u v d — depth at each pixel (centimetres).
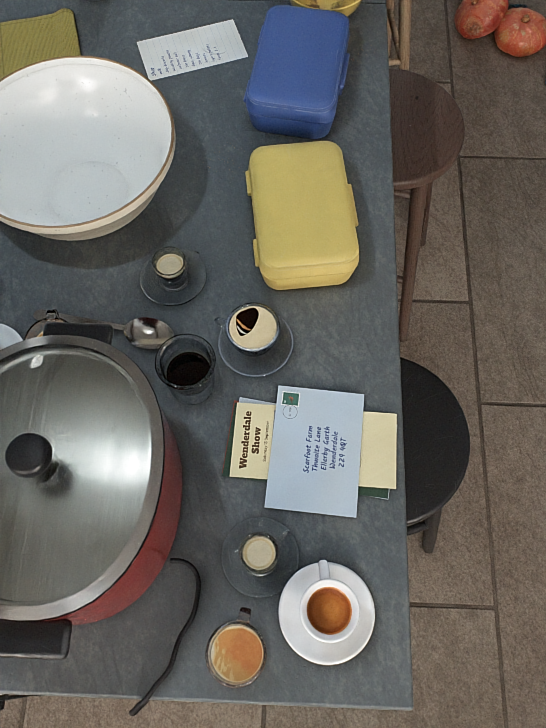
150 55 114.0
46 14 117.9
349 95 110.6
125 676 77.7
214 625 79.7
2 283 97.5
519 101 228.2
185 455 87.6
